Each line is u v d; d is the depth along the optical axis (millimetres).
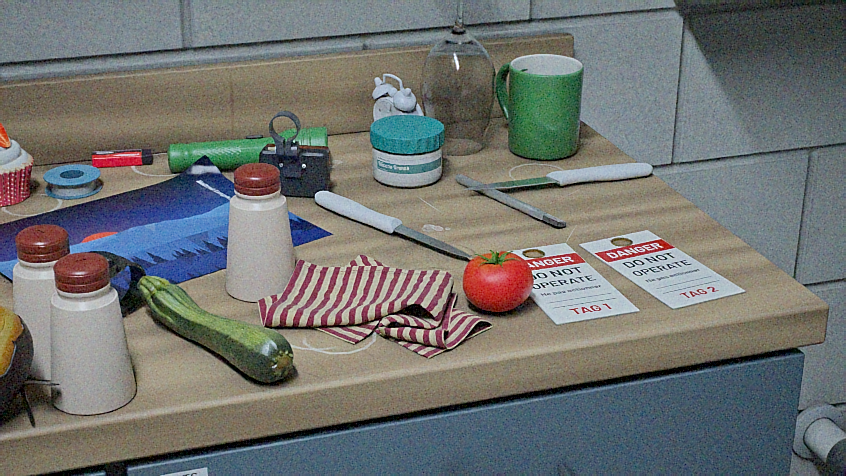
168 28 1482
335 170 1466
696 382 1174
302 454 1075
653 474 1198
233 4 1494
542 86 1457
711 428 1199
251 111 1522
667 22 1673
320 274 1197
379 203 1384
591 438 1161
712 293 1200
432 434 1108
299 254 1272
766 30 1722
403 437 1100
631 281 1225
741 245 1297
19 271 1041
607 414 1157
